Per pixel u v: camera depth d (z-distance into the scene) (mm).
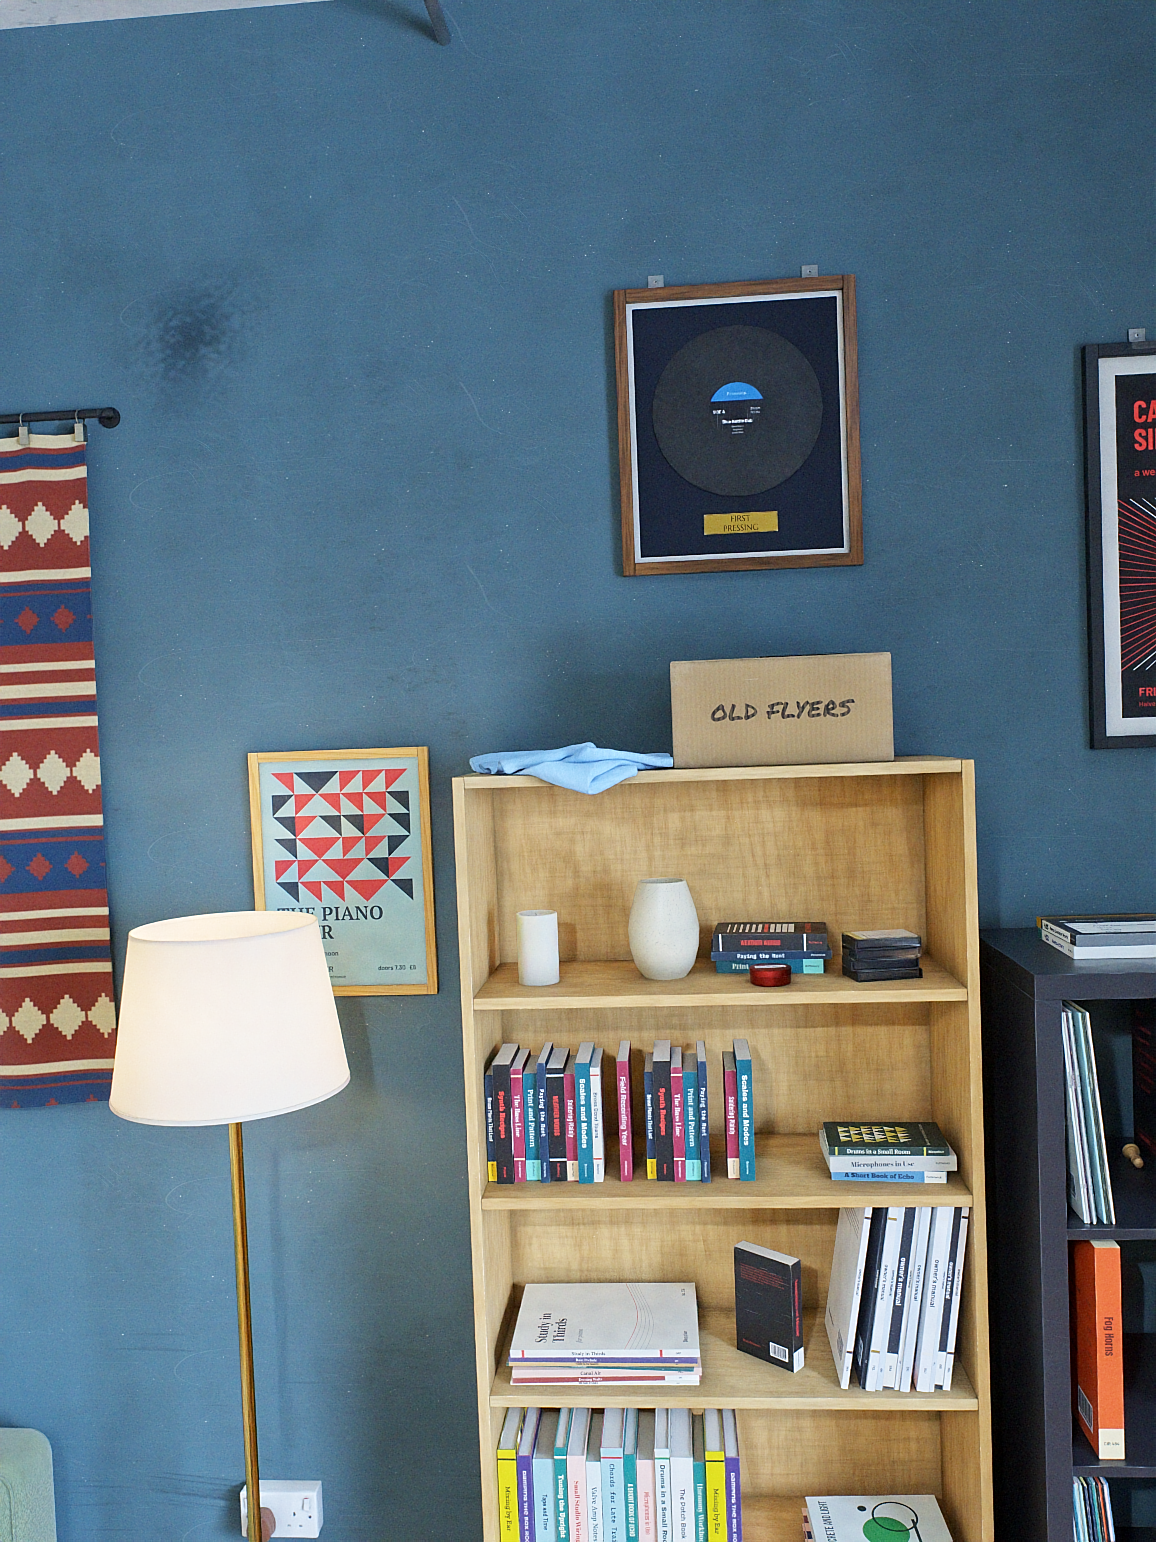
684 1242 2144
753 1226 2133
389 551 2163
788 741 1834
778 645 2116
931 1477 2126
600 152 2106
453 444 2147
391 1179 2209
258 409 2172
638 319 2100
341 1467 2239
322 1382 2235
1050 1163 1711
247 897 2210
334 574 2173
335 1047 1929
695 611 2125
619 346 2093
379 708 2176
